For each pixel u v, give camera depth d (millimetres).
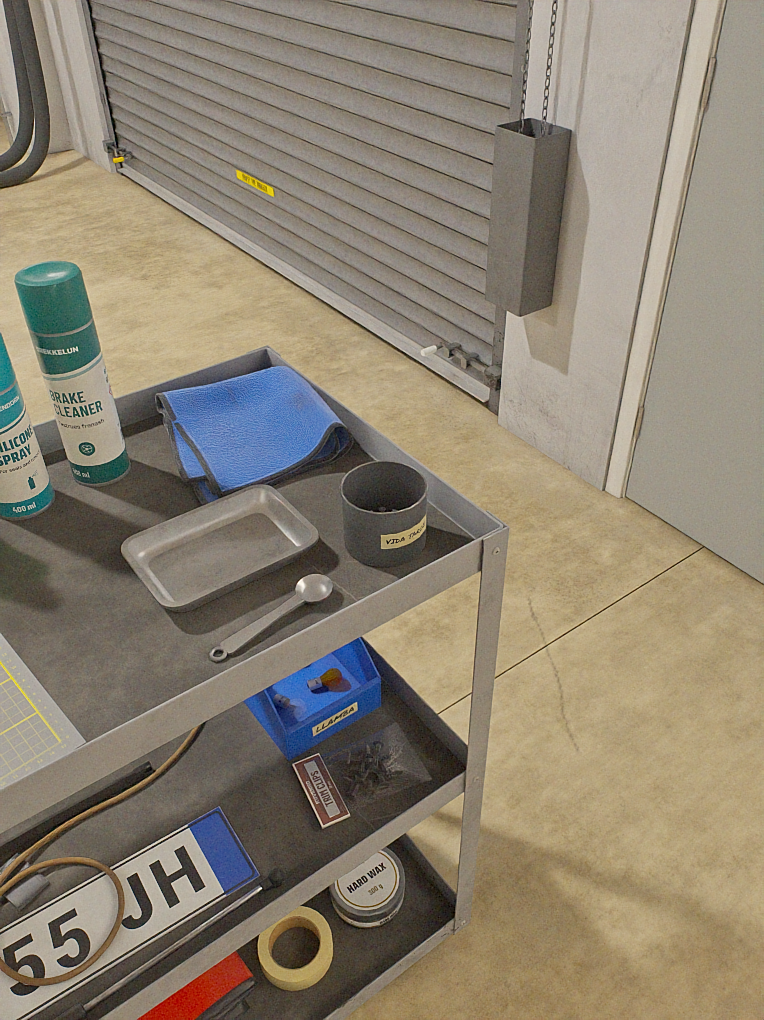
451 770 1102
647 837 1571
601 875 1516
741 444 1967
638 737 1742
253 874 994
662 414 2126
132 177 4426
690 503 2164
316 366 2945
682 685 1845
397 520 803
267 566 808
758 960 1400
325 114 2862
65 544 873
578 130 1968
